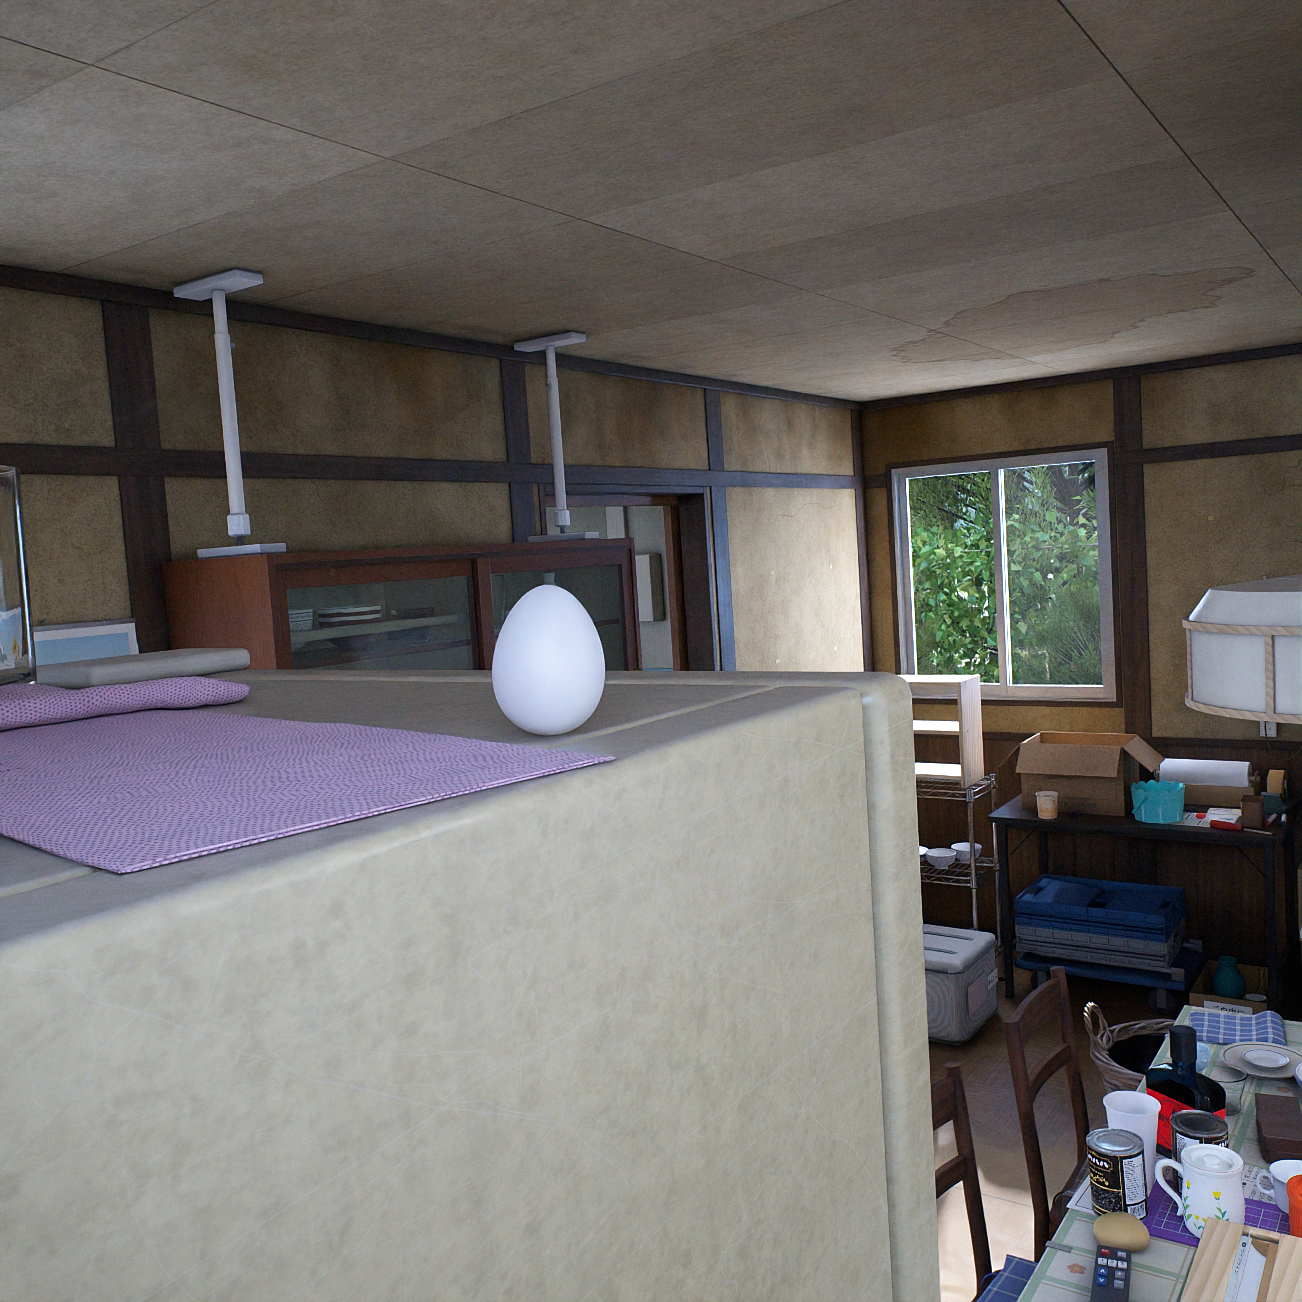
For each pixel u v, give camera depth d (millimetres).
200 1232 274
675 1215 435
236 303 2708
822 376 4551
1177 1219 1900
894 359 4233
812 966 527
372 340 3068
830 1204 539
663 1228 429
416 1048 330
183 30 1360
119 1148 258
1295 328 4113
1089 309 3496
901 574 5503
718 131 1802
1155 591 4871
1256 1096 2184
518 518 3522
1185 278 3134
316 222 2136
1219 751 4793
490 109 1657
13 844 336
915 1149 621
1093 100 1773
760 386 4705
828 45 1515
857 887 566
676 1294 435
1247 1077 2372
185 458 2610
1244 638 1834
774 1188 497
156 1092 265
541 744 456
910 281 2953
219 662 908
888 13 1434
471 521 3364
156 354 2563
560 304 2958
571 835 388
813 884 529
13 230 2069
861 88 1667
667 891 433
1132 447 4862
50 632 2360
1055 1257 1828
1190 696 1988
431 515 3235
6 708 581
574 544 3166
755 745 488
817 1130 529
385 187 1965
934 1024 4334
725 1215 464
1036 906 4678
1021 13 1458
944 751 5446
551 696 455
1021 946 4723
